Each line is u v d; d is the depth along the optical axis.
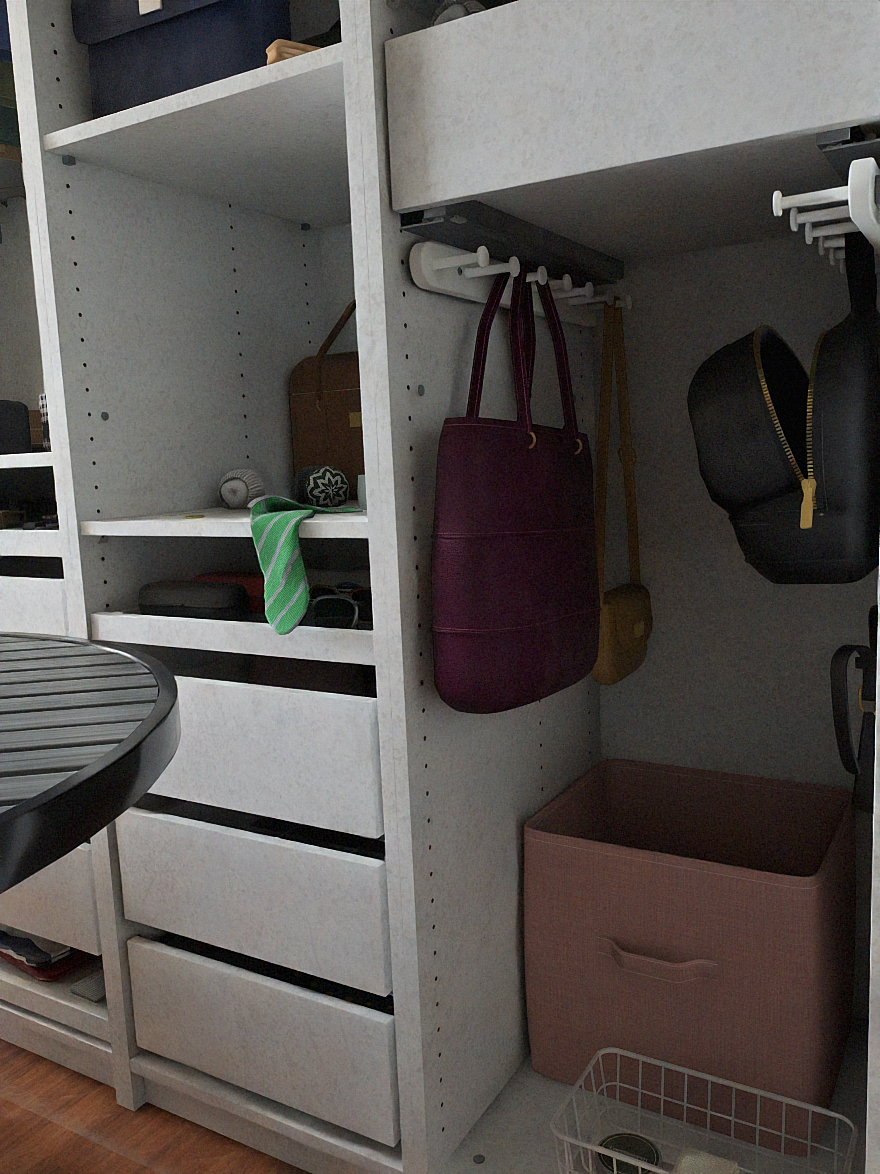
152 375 1.364
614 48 0.835
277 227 1.580
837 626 1.336
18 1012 1.505
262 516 1.108
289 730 1.131
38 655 1.035
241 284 1.512
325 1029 1.172
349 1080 1.164
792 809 1.389
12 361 2.138
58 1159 1.294
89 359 1.270
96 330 1.278
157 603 1.268
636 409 1.436
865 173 0.748
